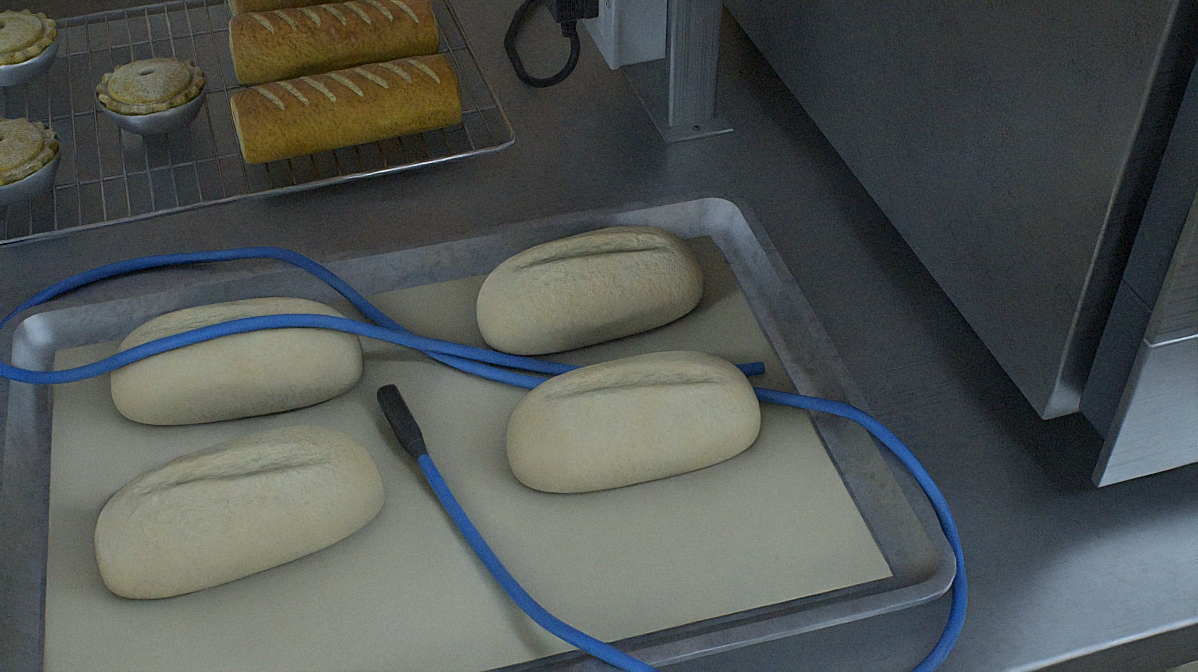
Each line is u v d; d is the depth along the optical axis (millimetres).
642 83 866
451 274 728
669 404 595
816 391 656
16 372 642
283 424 646
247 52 823
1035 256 594
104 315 695
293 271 711
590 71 884
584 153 816
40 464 630
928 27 643
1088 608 568
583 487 601
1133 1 494
